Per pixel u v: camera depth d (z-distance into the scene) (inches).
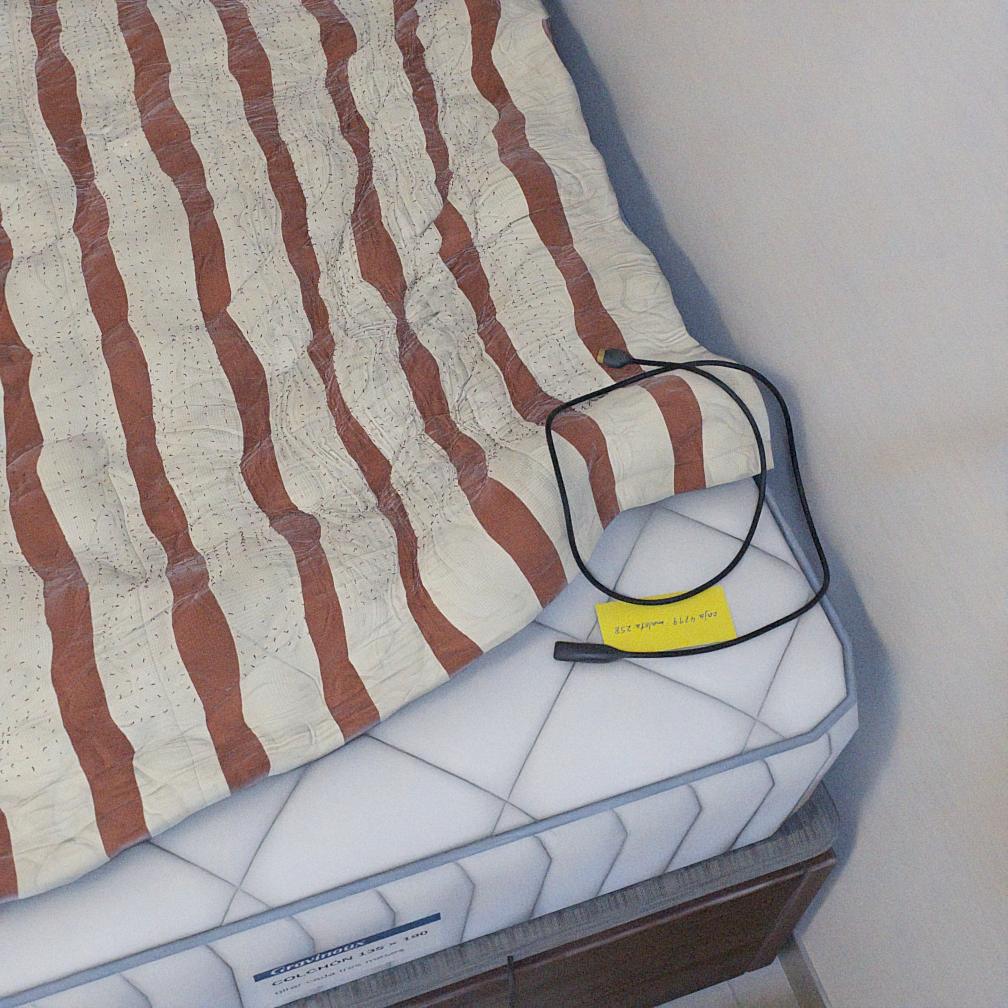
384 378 39.75
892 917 45.29
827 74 34.64
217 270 41.95
